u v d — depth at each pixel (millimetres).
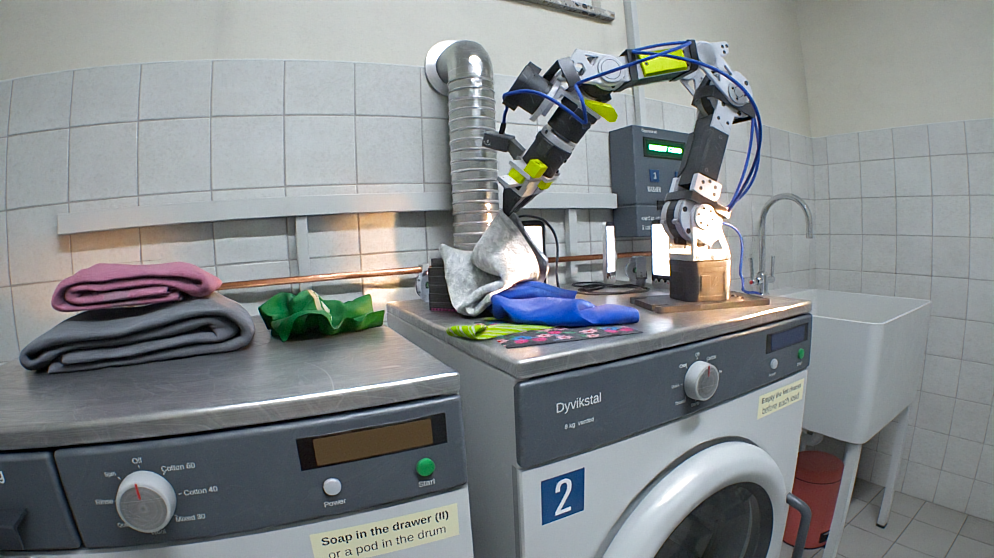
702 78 773
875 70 1499
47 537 273
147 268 516
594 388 525
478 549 638
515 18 1132
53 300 441
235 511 357
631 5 1261
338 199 939
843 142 1687
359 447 406
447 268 779
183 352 510
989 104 1113
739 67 1560
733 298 749
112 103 732
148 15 744
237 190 874
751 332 659
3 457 257
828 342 1112
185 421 338
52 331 434
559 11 1190
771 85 1663
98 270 485
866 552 1237
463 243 983
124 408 333
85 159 719
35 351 409
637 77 678
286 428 377
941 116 1296
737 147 1559
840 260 1770
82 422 297
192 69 802
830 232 1800
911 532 1261
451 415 447
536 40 1165
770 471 655
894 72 1429
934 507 1353
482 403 567
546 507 514
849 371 1062
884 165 1541
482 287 728
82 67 693
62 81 671
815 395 1160
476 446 599
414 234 1058
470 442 617
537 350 518
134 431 317
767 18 1645
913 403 1494
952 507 1301
